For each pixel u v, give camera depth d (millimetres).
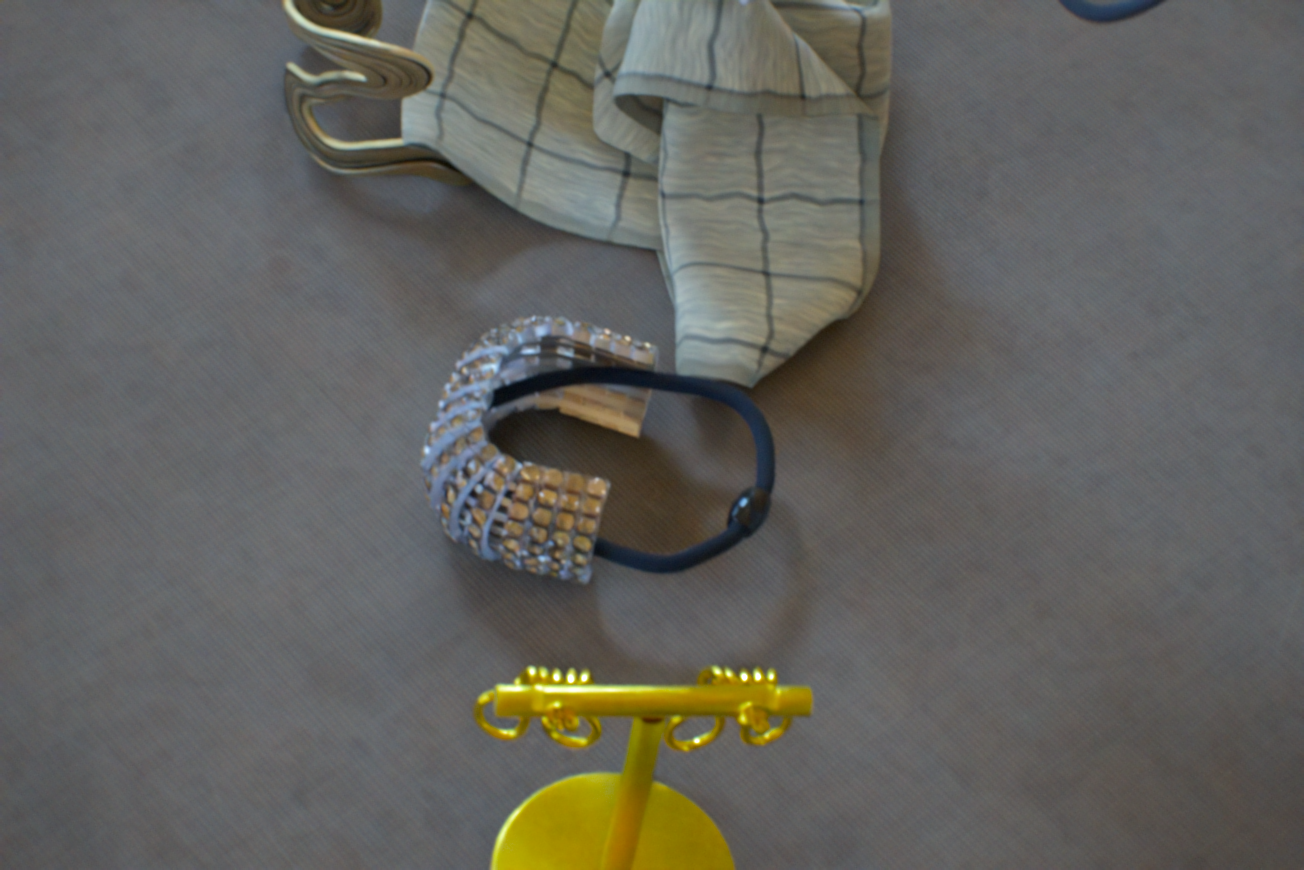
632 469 717
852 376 742
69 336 720
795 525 712
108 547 685
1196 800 679
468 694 673
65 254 736
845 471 724
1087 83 815
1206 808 678
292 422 713
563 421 723
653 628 689
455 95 761
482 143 757
